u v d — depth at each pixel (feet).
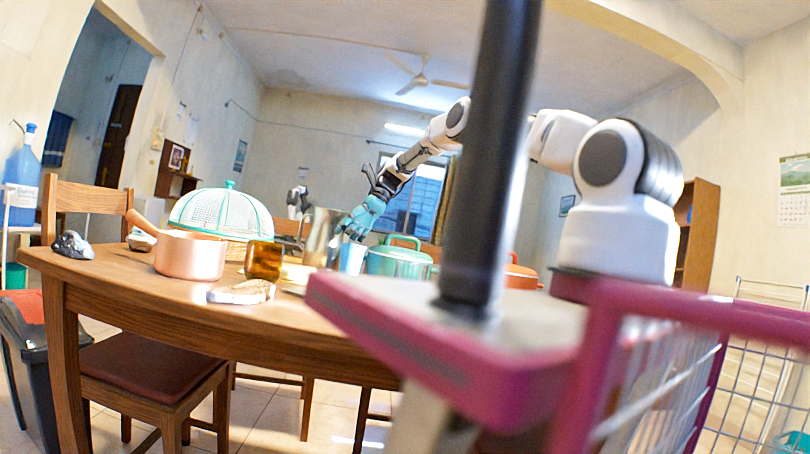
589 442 0.379
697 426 1.417
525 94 0.738
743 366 5.972
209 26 10.324
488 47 0.744
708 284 7.476
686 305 0.315
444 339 0.551
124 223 3.130
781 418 0.221
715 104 7.786
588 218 1.369
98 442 2.896
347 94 17.287
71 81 10.050
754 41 6.177
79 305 1.658
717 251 7.426
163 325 1.738
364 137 17.944
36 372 1.985
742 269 6.570
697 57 6.604
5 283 3.750
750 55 6.390
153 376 2.347
